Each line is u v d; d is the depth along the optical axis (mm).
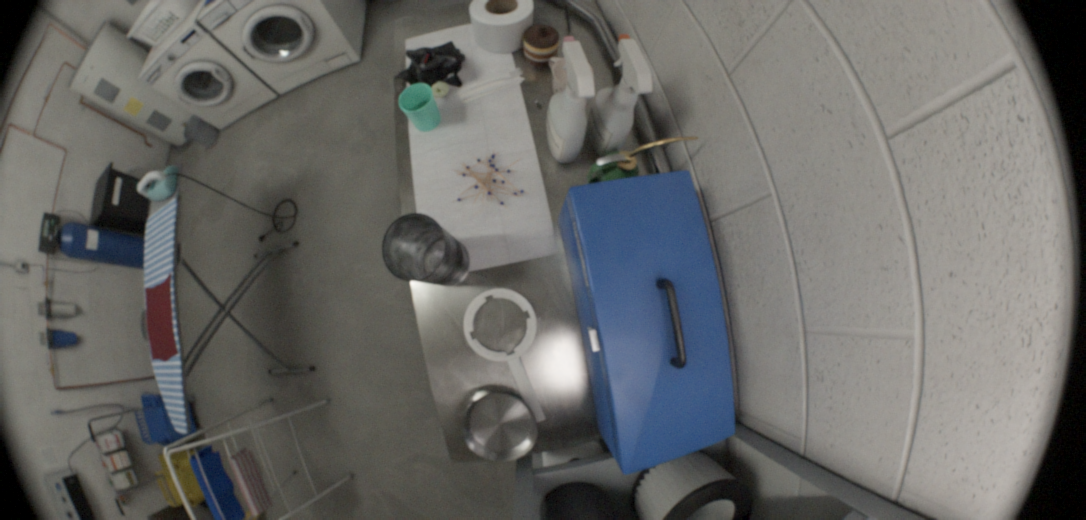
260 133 1664
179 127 1485
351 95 1678
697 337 441
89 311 723
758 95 338
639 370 437
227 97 1408
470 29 720
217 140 1672
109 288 968
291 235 1574
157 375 640
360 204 1591
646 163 673
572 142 573
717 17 348
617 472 538
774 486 375
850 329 251
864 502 154
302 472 1403
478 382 620
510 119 684
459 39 715
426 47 664
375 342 1507
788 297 370
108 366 817
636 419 428
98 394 635
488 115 685
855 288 242
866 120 180
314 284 1541
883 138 165
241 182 1621
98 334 782
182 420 624
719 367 435
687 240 459
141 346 1226
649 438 424
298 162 1628
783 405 382
